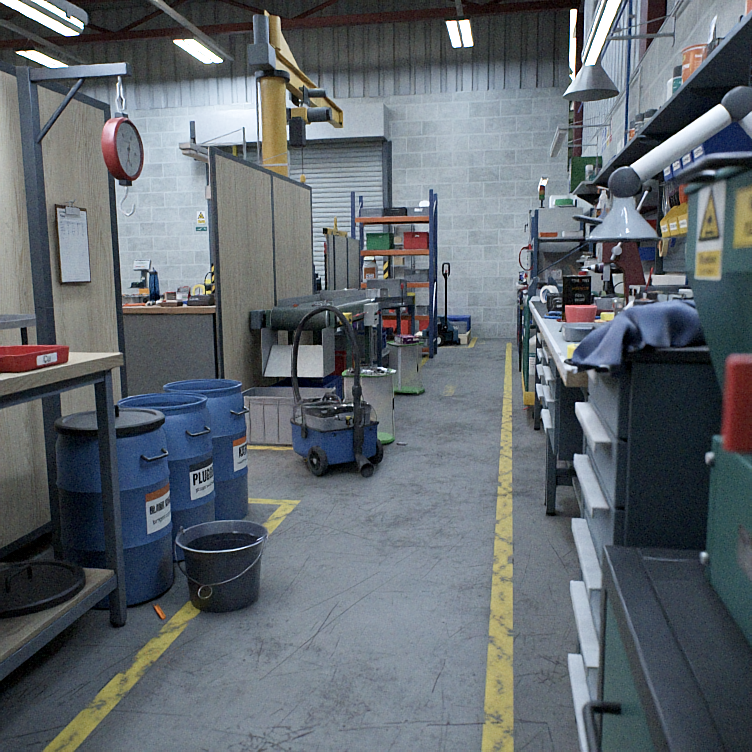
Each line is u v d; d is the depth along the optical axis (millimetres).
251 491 3856
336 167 12317
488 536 3170
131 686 2051
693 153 2558
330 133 11814
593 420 1418
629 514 1195
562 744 1781
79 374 2079
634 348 1155
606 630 1111
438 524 3326
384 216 9429
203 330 4839
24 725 1880
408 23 11948
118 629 2380
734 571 901
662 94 4316
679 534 1186
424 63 11999
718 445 978
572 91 5254
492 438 4997
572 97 5512
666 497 1181
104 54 12913
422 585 2686
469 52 11848
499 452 4615
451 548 3038
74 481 2456
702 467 1164
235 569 2466
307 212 6843
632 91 5410
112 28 12821
